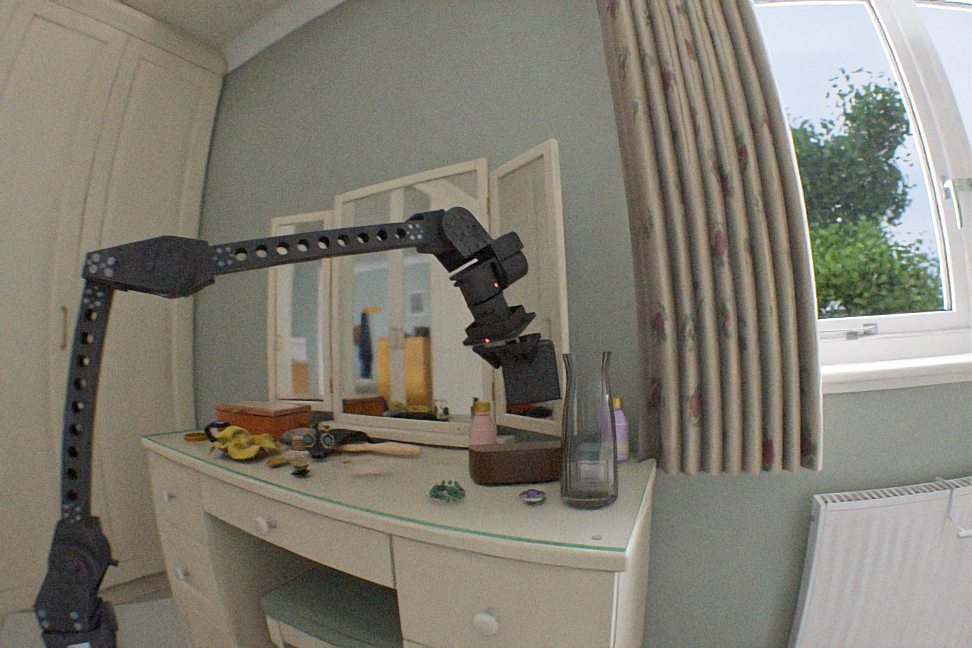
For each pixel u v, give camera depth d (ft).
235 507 2.236
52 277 3.270
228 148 5.064
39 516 2.768
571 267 3.067
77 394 1.157
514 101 3.324
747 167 2.197
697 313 2.367
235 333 4.653
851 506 1.944
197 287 1.494
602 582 1.368
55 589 0.917
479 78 3.474
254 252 1.587
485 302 2.124
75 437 1.132
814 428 1.985
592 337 2.979
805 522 2.281
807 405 2.059
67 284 3.430
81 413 1.158
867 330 2.646
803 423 2.092
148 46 4.072
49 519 2.871
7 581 2.180
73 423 1.195
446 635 1.607
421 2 3.833
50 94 2.968
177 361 4.778
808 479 2.308
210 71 5.091
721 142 2.262
